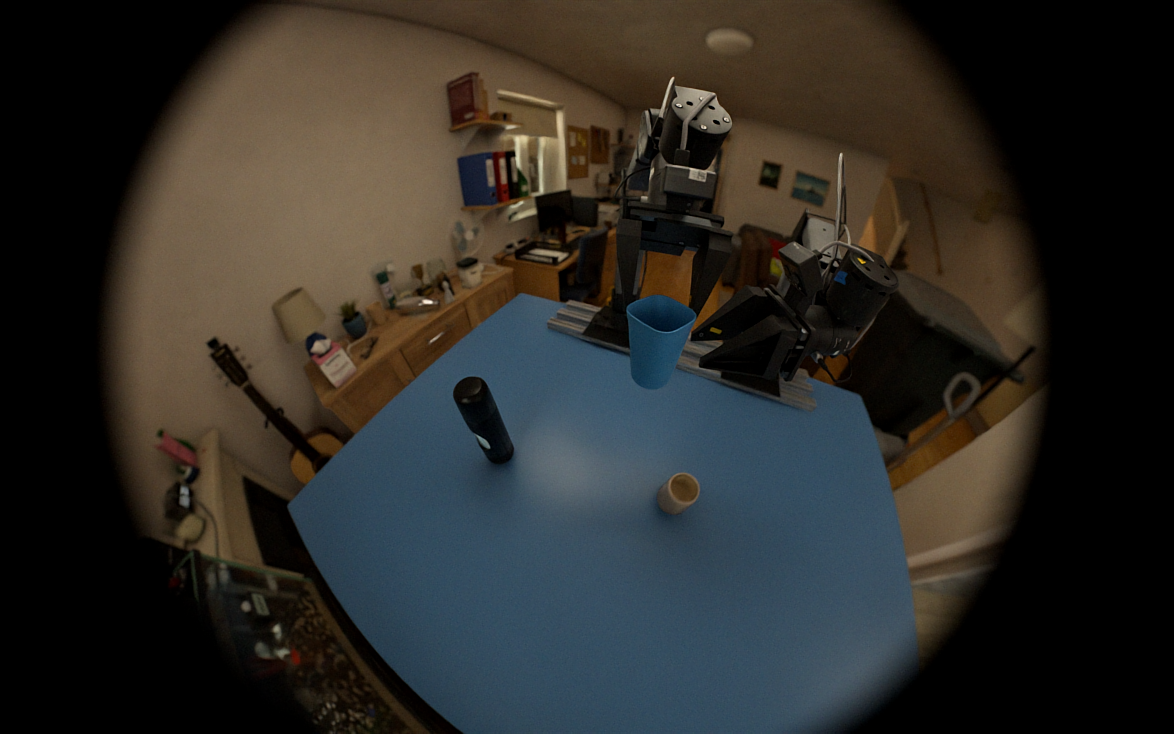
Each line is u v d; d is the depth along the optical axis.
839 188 0.186
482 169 1.173
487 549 0.363
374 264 1.032
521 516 0.416
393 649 0.200
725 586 0.291
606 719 0.151
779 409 0.574
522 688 0.187
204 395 0.422
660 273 3.266
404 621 0.241
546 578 0.330
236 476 0.461
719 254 0.217
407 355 0.989
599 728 0.141
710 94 0.156
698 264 0.252
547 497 0.447
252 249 0.511
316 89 0.452
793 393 0.576
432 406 0.610
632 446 0.531
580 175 2.435
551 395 0.646
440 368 0.719
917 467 0.917
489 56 0.986
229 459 0.476
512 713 0.155
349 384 0.752
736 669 0.181
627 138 3.092
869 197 1.823
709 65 1.096
